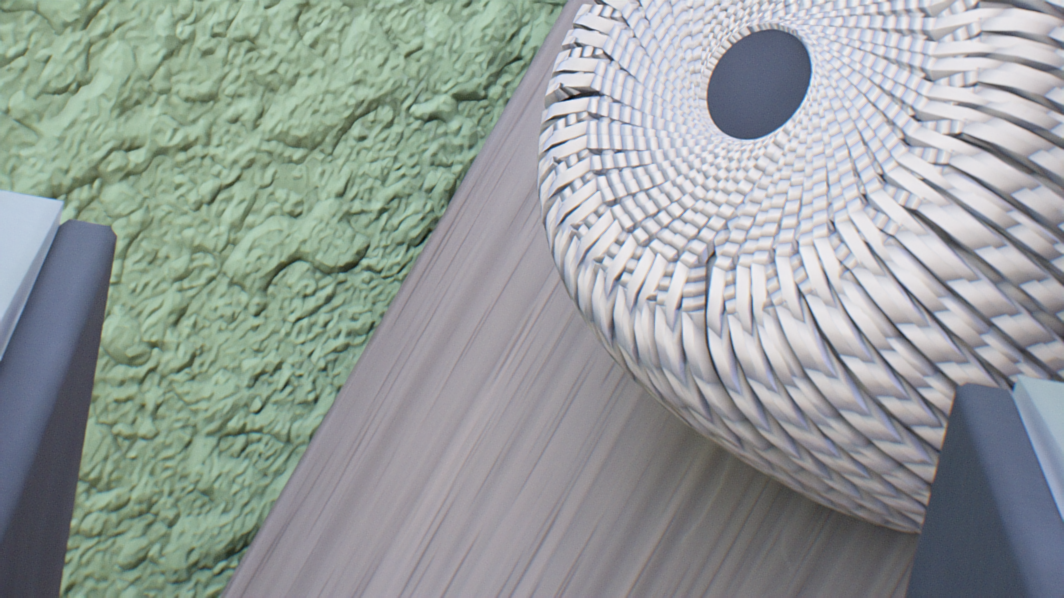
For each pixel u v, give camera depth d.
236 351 0.464
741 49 0.349
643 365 0.349
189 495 0.467
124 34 0.429
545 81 0.460
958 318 0.327
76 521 0.453
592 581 0.417
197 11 0.437
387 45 0.464
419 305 0.457
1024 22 0.331
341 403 0.458
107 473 0.454
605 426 0.427
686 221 0.342
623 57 0.358
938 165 0.327
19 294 0.091
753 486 0.408
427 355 0.452
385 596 0.437
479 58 0.478
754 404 0.340
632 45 0.358
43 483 0.088
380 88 0.466
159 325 0.451
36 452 0.084
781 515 0.403
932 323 0.328
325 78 0.458
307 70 0.455
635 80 0.356
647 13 0.359
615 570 0.415
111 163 0.435
